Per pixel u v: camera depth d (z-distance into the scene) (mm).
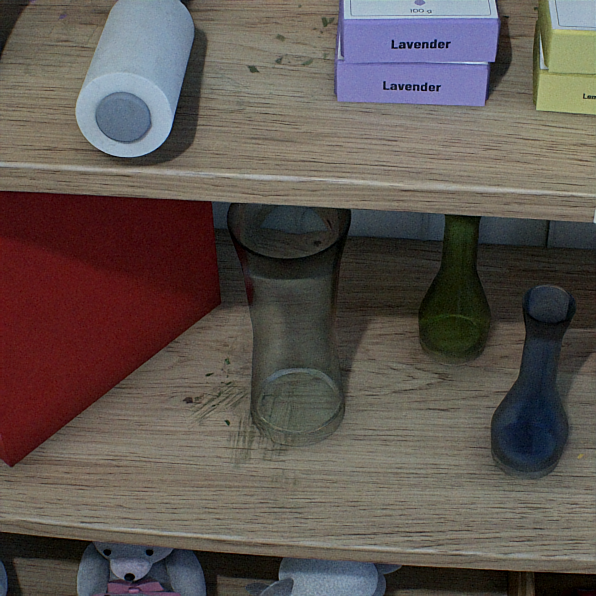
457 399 1102
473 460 1060
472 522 1020
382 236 1229
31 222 924
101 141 722
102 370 1076
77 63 813
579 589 1373
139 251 1039
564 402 1102
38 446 1057
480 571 1426
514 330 1155
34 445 1050
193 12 851
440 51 762
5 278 930
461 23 751
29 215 919
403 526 1016
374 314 1164
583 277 1199
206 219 1089
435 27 750
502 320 1162
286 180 746
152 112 712
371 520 1019
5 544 1429
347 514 1022
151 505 1022
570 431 1081
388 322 1158
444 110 788
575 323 1162
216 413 1086
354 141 767
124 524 1009
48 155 754
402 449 1066
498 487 1043
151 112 712
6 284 934
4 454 1031
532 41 837
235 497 1030
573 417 1091
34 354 996
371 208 757
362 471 1050
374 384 1111
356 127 775
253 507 1024
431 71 771
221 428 1076
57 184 757
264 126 774
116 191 759
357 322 1157
